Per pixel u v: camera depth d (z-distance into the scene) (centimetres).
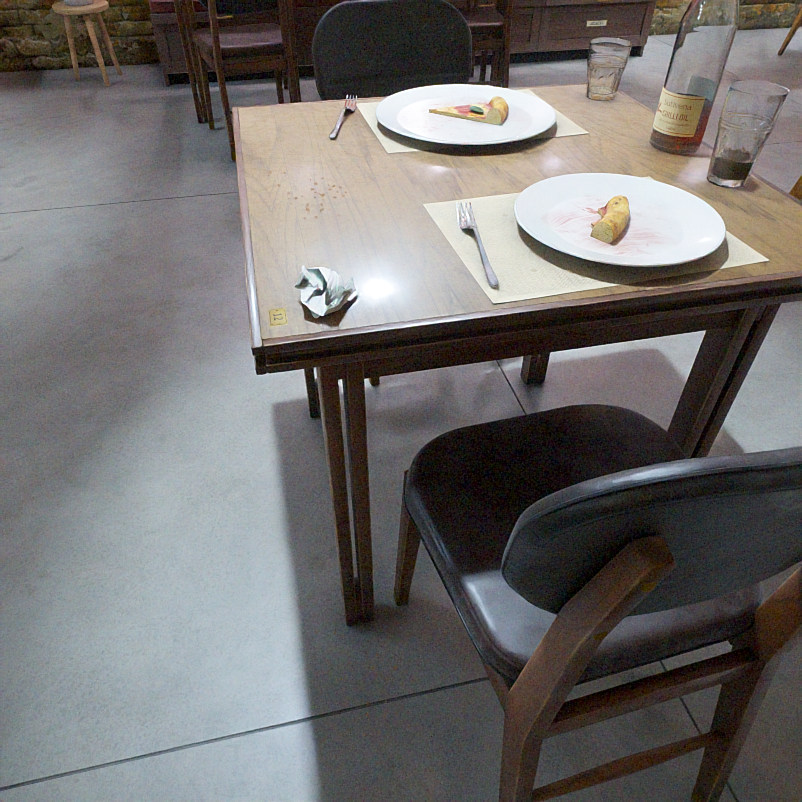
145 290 213.0
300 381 177.3
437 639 120.3
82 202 264.3
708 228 81.4
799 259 79.0
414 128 112.3
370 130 113.8
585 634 52.3
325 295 67.3
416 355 81.6
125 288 213.9
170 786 101.7
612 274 76.3
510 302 71.8
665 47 458.3
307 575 130.8
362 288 74.0
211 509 143.6
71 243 237.6
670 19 480.8
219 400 171.4
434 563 82.2
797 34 488.2
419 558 133.8
